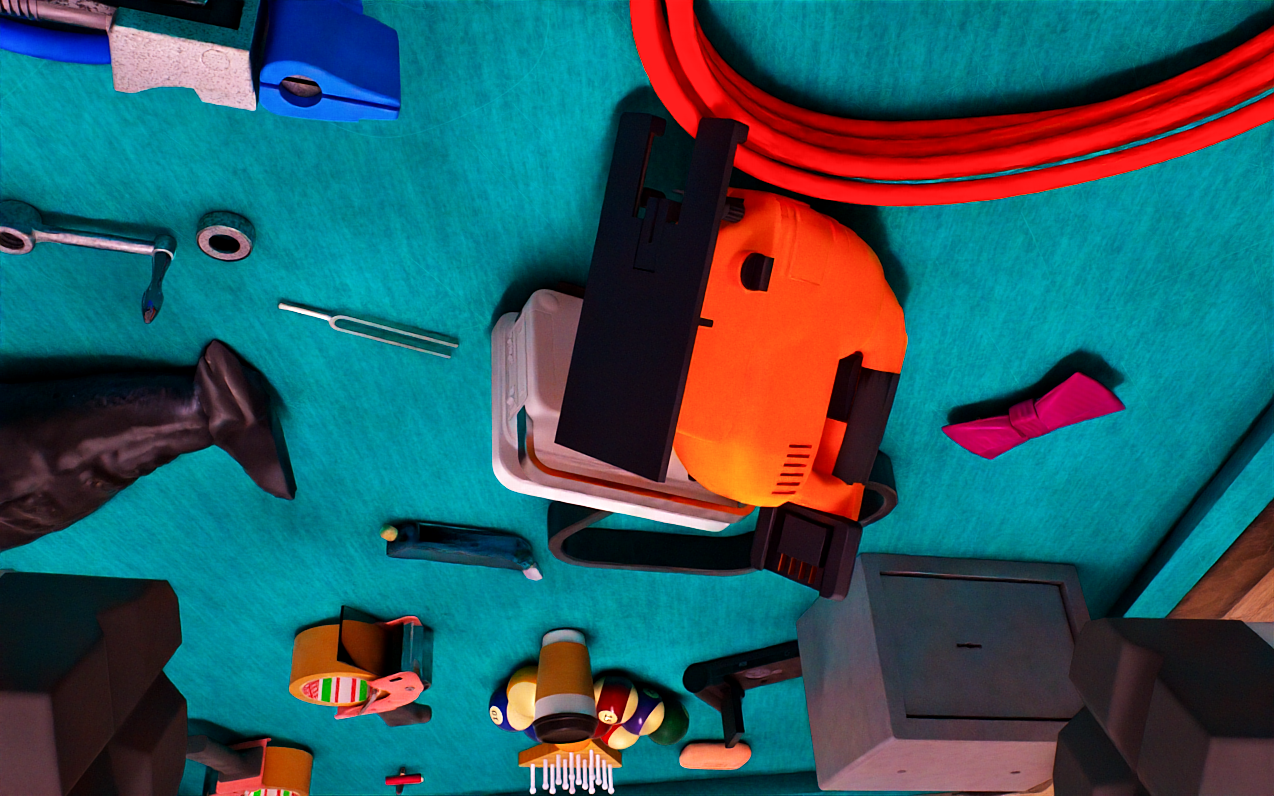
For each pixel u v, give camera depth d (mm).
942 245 682
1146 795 71
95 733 65
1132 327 767
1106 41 556
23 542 774
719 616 1166
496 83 557
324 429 817
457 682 1291
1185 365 811
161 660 74
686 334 524
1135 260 705
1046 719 1012
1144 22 548
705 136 525
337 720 1382
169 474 859
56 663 62
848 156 566
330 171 601
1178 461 935
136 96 551
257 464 753
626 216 557
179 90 549
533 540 991
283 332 717
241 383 735
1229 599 1100
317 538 964
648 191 570
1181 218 673
